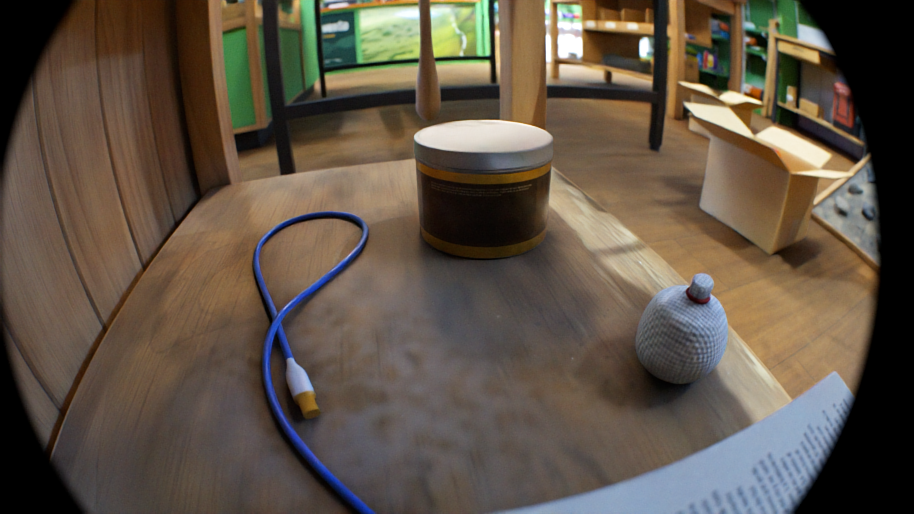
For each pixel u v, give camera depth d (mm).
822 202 804
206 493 157
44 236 211
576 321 276
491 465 182
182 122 524
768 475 83
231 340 269
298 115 1021
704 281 195
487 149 316
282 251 383
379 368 247
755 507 74
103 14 256
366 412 216
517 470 178
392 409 218
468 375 240
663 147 1351
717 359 186
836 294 501
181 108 517
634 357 239
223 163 563
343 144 1431
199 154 546
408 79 3322
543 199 350
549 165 344
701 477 94
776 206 619
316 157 1308
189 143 555
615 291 304
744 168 693
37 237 200
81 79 248
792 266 610
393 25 4518
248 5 1197
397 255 367
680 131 1635
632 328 264
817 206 805
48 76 190
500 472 178
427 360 252
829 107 2016
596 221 411
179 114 511
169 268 362
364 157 1264
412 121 1706
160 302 309
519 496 165
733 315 514
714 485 89
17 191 170
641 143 1384
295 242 398
